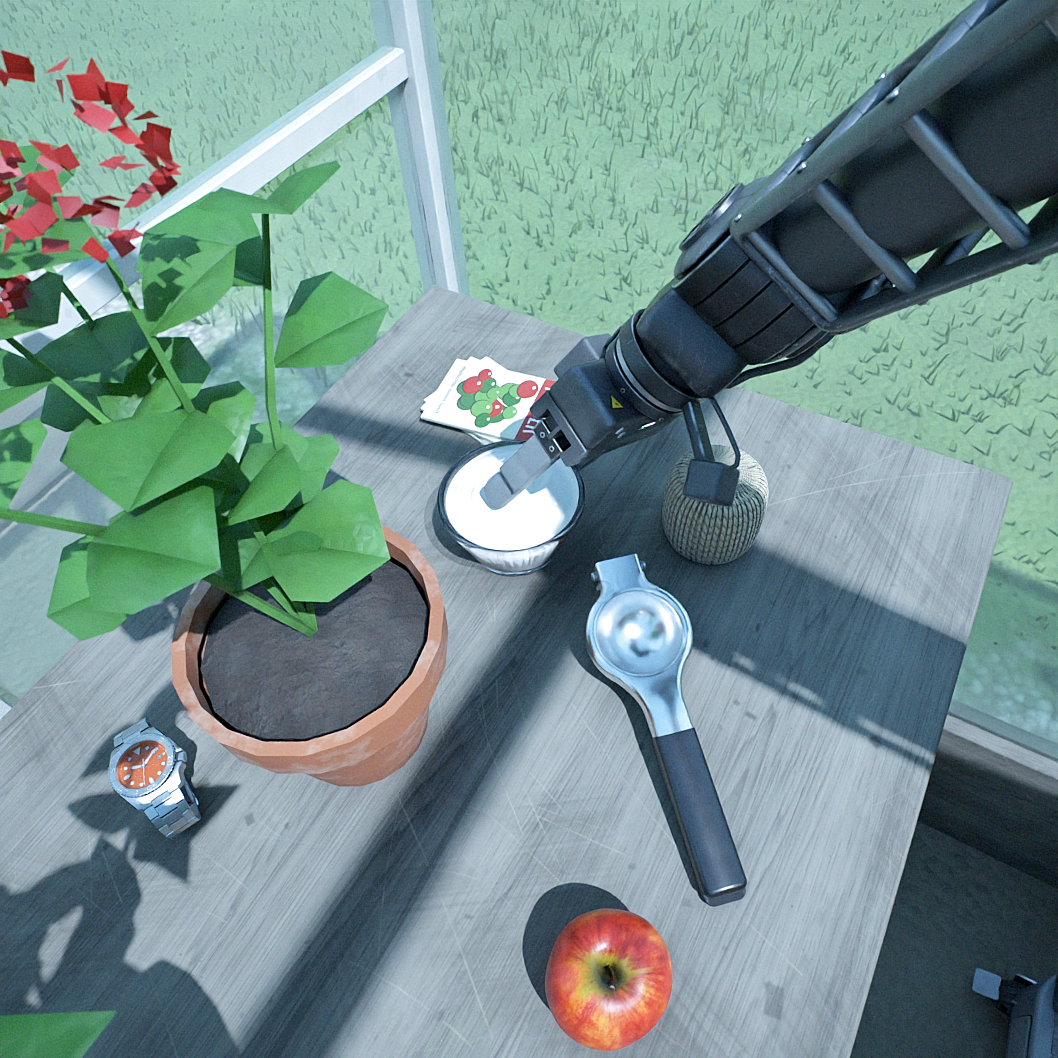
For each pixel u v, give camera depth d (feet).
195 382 1.072
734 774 1.698
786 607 1.933
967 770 3.552
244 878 1.617
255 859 1.638
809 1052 1.401
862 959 1.482
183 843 1.664
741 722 1.766
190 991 1.501
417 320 2.641
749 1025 1.429
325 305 1.137
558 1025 1.442
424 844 1.641
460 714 1.807
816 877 1.570
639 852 1.613
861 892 1.550
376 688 1.428
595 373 1.591
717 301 1.399
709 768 1.708
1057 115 0.745
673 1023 1.436
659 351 1.518
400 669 1.452
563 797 1.685
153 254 0.929
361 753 1.383
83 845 1.671
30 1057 0.586
